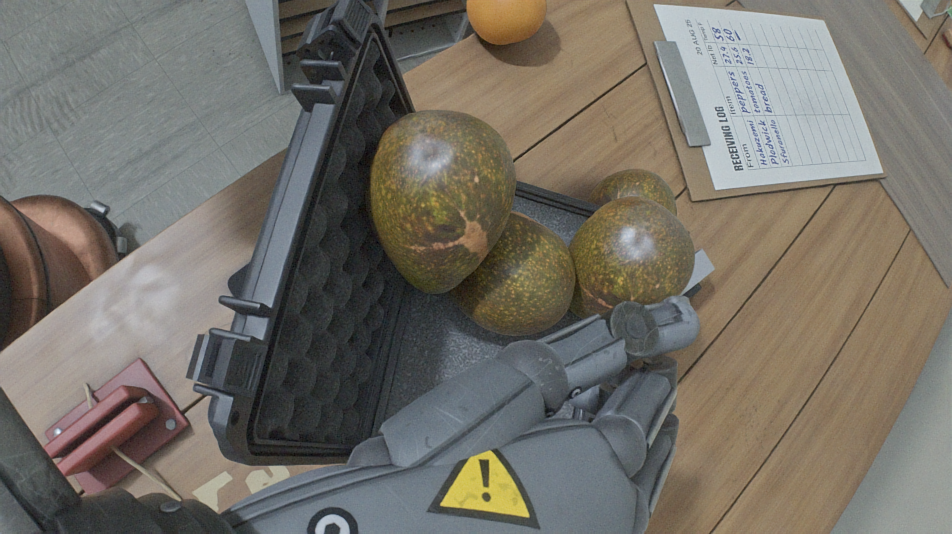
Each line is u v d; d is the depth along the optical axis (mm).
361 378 323
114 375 371
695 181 538
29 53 1216
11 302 667
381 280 328
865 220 600
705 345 499
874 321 566
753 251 540
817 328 540
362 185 279
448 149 248
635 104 548
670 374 147
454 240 263
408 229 258
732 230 540
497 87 511
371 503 92
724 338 506
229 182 1276
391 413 343
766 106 589
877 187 621
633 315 138
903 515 461
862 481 548
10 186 1134
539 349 124
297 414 254
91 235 930
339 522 88
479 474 99
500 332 334
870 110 653
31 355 357
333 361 292
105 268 928
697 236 526
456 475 99
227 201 424
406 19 1335
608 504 107
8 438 67
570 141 517
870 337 558
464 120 258
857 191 608
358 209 300
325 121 232
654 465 139
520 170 495
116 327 380
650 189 430
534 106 516
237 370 171
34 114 1187
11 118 1169
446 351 362
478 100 503
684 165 539
